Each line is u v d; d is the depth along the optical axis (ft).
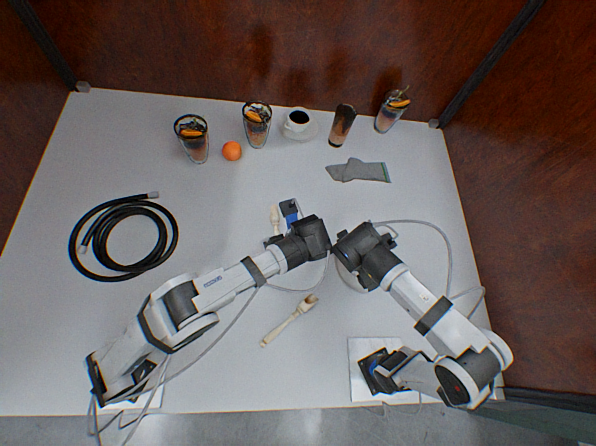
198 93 3.446
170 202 2.919
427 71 3.213
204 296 1.501
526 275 2.552
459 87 3.412
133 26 2.715
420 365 1.905
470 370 1.284
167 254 2.651
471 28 2.777
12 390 2.126
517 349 2.595
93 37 2.797
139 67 3.112
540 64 2.506
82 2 2.508
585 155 2.111
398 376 2.004
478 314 2.949
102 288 2.508
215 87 3.373
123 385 1.770
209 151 3.227
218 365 2.414
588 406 1.925
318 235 1.835
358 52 3.001
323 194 3.232
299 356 2.538
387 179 3.440
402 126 3.838
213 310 1.556
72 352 2.286
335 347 2.614
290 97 3.525
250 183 3.146
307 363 2.525
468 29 2.786
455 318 1.413
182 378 2.336
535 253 2.477
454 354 1.316
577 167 2.165
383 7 2.603
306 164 3.357
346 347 2.628
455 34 2.831
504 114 2.884
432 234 3.244
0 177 2.438
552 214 2.344
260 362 2.472
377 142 3.658
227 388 2.358
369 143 3.631
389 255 1.637
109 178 2.920
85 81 3.242
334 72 3.216
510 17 2.680
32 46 2.681
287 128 3.503
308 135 3.506
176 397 2.278
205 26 2.734
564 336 2.192
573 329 2.130
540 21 2.517
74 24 2.678
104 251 2.564
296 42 2.895
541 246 2.426
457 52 3.006
